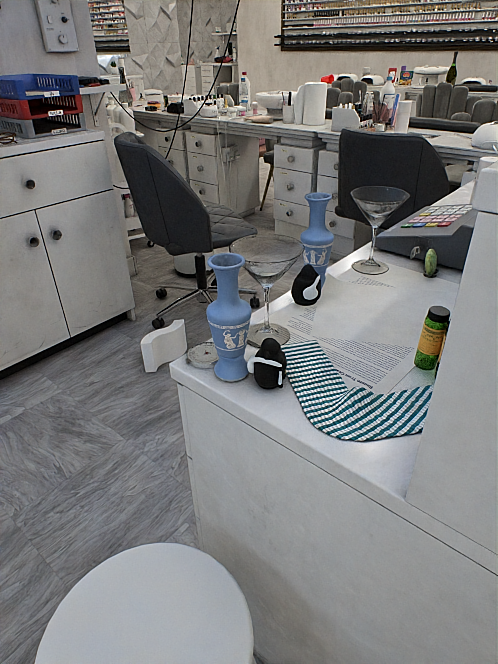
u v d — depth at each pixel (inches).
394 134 76.52
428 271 37.30
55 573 48.07
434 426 17.27
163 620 27.22
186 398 29.30
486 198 12.75
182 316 92.51
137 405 70.08
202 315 92.70
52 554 49.86
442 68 170.78
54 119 78.16
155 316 92.71
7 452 62.48
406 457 22.11
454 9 202.49
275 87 279.52
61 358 80.93
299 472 24.45
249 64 284.71
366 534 22.87
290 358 28.83
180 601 28.11
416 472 18.87
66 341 83.18
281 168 111.62
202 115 121.46
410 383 26.82
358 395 24.72
